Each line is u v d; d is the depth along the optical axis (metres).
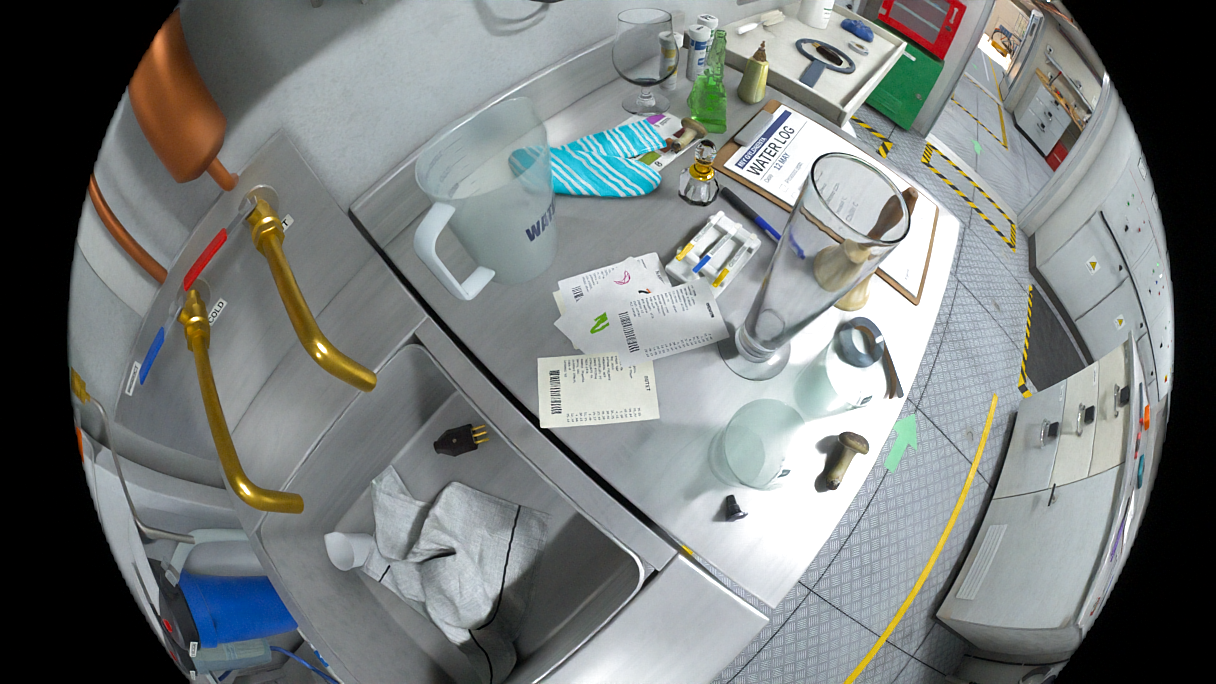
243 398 0.336
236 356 0.304
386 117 0.330
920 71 1.435
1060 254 1.183
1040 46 1.244
